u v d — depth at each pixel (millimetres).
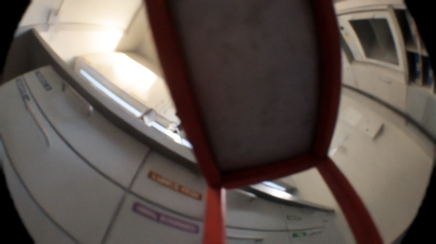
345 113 1278
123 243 121
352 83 978
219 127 251
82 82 272
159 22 138
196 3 152
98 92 305
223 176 297
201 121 227
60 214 67
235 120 244
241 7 155
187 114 202
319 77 201
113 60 1022
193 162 379
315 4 126
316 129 254
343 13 454
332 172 204
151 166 304
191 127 212
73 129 197
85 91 270
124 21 976
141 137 341
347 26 511
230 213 327
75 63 685
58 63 210
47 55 177
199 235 225
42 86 145
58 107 181
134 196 214
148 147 344
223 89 218
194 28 172
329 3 105
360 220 86
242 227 302
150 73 1358
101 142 244
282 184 1325
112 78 827
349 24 476
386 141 585
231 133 257
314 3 127
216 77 209
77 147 183
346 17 447
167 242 174
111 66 928
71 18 345
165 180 298
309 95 218
